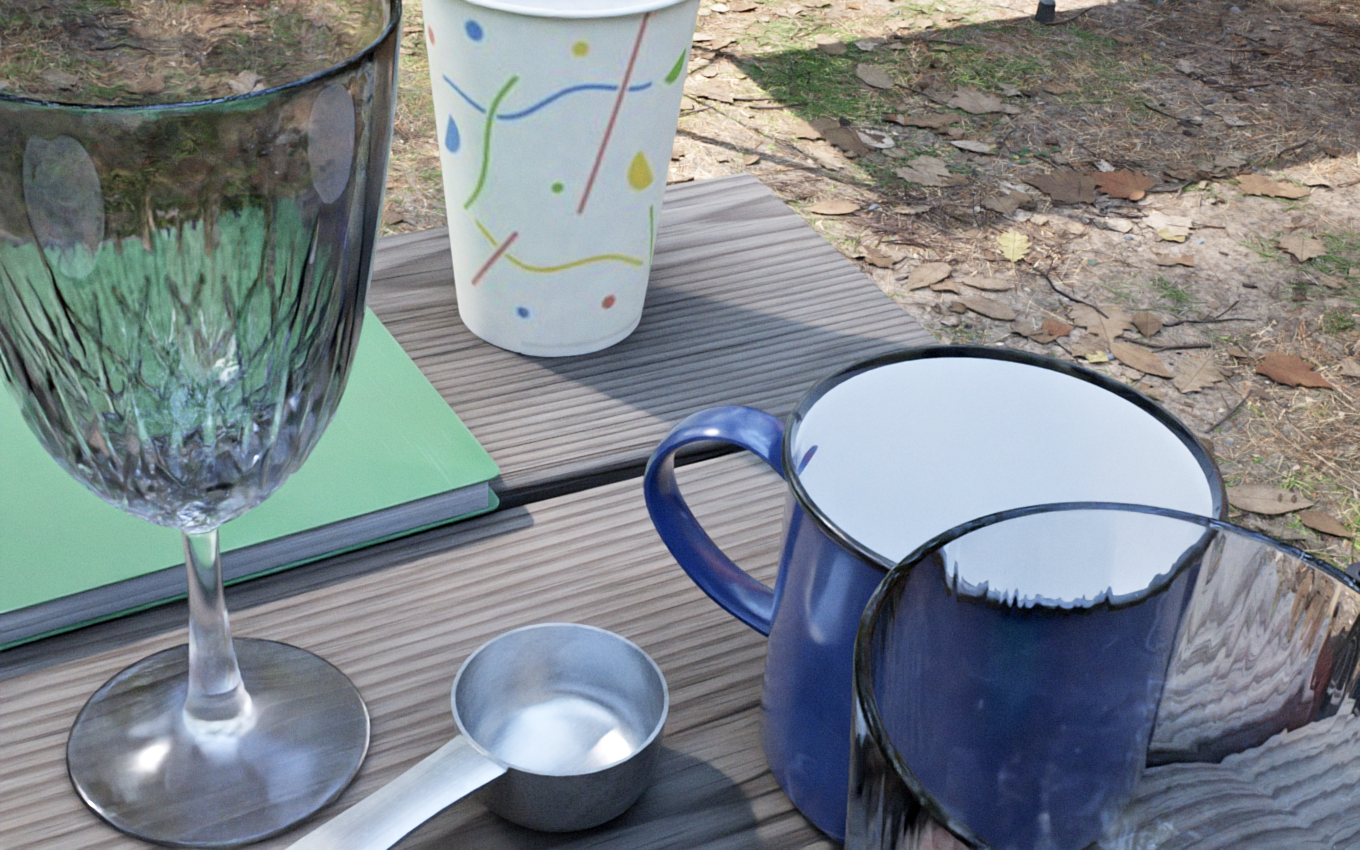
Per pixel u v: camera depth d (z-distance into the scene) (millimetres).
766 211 625
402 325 553
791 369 546
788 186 2269
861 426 411
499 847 389
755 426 393
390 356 517
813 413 392
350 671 429
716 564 419
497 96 491
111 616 437
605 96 490
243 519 454
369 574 458
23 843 382
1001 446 421
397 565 462
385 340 523
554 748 411
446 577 459
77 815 389
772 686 398
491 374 534
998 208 2250
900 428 417
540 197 507
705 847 392
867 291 586
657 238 605
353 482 469
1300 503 1790
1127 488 407
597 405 524
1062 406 410
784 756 397
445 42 493
